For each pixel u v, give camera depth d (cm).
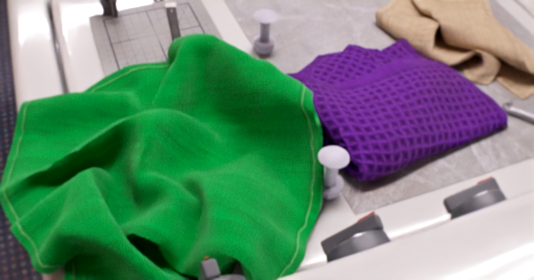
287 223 49.0
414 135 53.9
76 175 49.8
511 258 28.8
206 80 57.5
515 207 31.2
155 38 67.5
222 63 55.7
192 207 47.9
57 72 64.5
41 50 66.8
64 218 45.3
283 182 52.6
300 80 56.4
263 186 50.0
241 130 56.6
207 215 45.6
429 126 55.0
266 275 44.3
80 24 69.9
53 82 62.9
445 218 51.6
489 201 37.9
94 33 68.0
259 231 45.3
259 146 55.4
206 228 45.1
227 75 55.4
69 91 62.4
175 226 46.5
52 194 48.7
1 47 218.3
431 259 28.9
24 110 57.2
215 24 70.2
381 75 59.3
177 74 56.4
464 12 68.1
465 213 38.3
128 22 69.6
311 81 56.6
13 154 55.4
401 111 55.0
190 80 57.1
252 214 46.2
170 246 45.7
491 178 40.2
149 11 71.3
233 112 56.7
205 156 53.9
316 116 51.2
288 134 53.4
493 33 65.2
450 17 66.7
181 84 56.4
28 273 151.0
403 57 64.1
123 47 66.2
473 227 30.3
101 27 68.9
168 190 48.3
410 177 54.5
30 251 46.8
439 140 55.2
